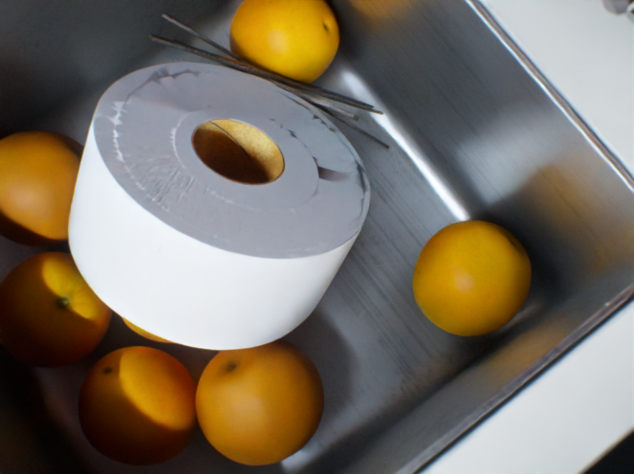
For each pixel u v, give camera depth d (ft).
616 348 1.031
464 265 1.396
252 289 1.203
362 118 1.678
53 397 1.533
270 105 1.437
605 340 1.033
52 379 1.545
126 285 1.232
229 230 1.170
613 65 1.118
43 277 1.373
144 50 1.647
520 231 1.512
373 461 1.234
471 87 1.296
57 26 1.385
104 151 1.187
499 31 1.122
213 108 1.365
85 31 1.454
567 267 1.415
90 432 1.358
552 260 1.468
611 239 1.210
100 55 1.557
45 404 1.524
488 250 1.401
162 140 1.256
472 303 1.400
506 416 1.009
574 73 1.114
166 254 1.160
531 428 1.007
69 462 1.481
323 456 1.517
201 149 1.380
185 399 1.388
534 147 1.240
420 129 1.619
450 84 1.358
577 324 1.052
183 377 1.407
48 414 1.518
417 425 1.256
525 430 1.006
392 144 1.664
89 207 1.231
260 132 1.372
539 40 1.124
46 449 1.446
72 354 1.406
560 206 1.295
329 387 1.555
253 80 1.473
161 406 1.350
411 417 1.409
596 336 1.035
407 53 1.432
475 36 1.175
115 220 1.181
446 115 1.460
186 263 1.161
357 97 1.683
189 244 1.137
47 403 1.526
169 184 1.190
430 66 1.382
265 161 1.391
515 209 1.464
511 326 1.549
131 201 1.142
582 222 1.263
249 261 1.156
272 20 1.493
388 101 1.652
